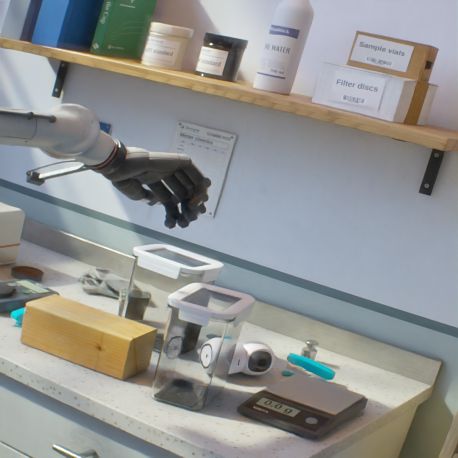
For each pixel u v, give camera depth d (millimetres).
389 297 1878
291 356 1714
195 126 2032
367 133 1872
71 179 2198
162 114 2074
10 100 2268
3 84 2276
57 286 1951
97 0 1906
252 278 2006
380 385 1778
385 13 1836
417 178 1835
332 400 1560
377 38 1649
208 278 1674
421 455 1872
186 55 2037
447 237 1818
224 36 1810
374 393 1727
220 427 1426
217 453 1332
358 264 1901
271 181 1970
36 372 1471
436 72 1802
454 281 1818
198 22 2019
